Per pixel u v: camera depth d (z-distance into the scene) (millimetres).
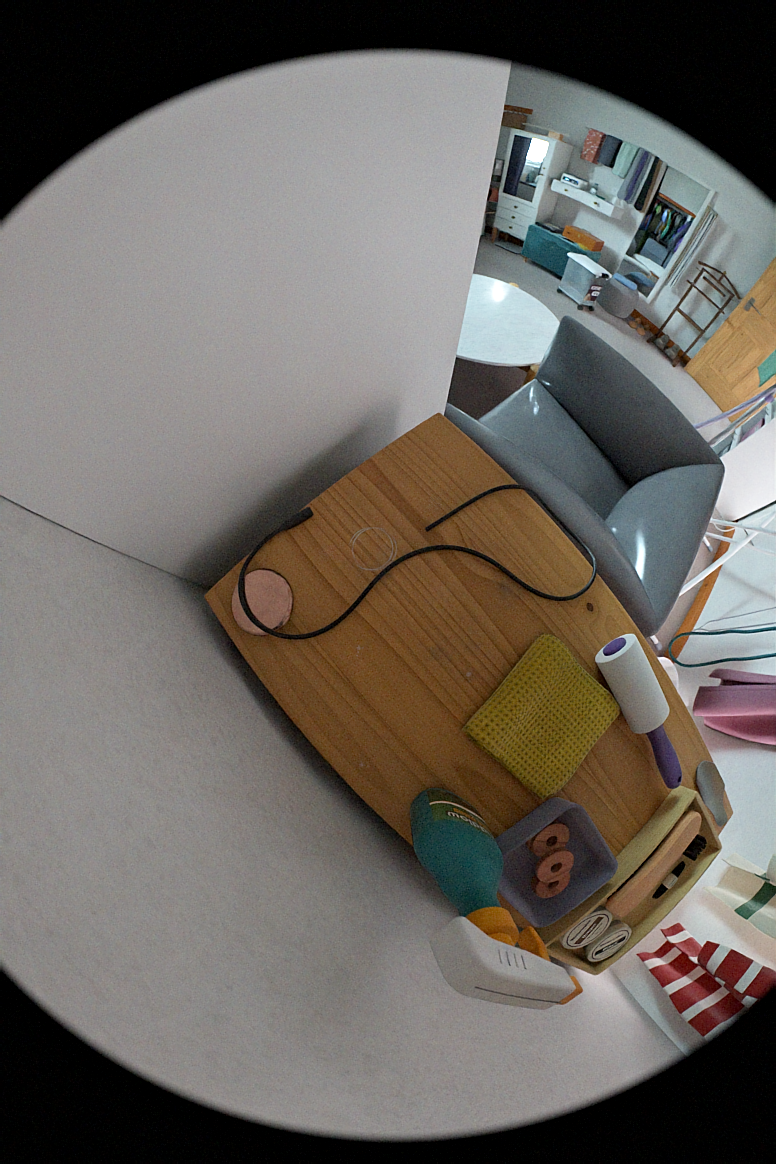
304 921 119
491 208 1587
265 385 225
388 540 334
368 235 143
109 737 114
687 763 287
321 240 131
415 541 334
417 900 221
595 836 242
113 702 133
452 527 337
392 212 129
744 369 1089
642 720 261
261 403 239
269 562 329
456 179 109
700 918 226
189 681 225
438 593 325
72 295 55
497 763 295
